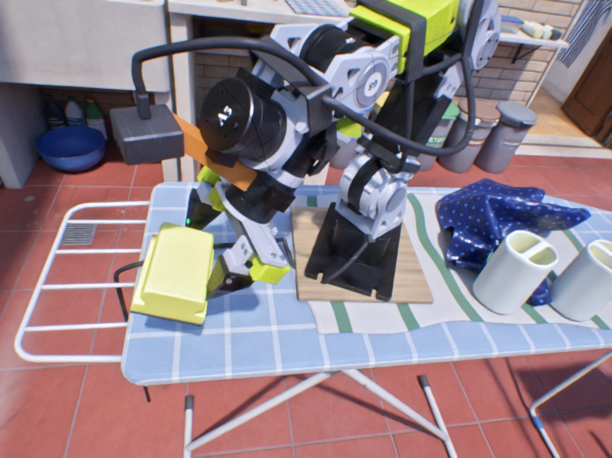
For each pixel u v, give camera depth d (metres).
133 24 1.470
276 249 0.371
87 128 2.152
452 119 2.265
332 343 0.513
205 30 1.997
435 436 1.327
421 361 0.522
